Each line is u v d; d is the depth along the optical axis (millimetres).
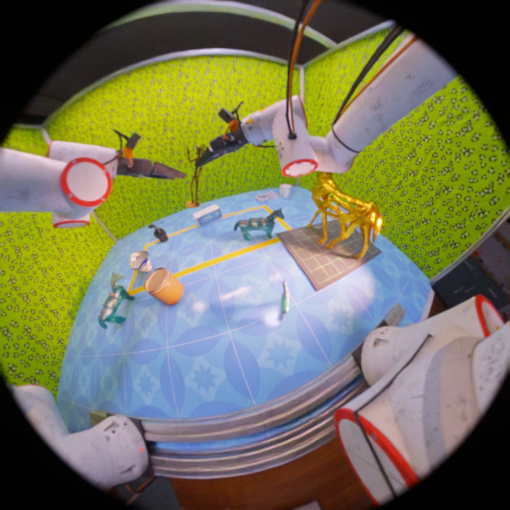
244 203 761
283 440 79
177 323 276
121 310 290
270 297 319
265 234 507
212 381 183
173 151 505
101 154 87
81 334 185
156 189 623
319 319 263
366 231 286
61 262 205
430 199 177
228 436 85
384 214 417
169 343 237
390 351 102
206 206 803
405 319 195
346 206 276
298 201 743
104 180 86
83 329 202
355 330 224
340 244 432
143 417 89
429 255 236
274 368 201
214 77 240
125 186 490
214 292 340
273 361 211
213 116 434
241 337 253
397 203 329
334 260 380
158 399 134
